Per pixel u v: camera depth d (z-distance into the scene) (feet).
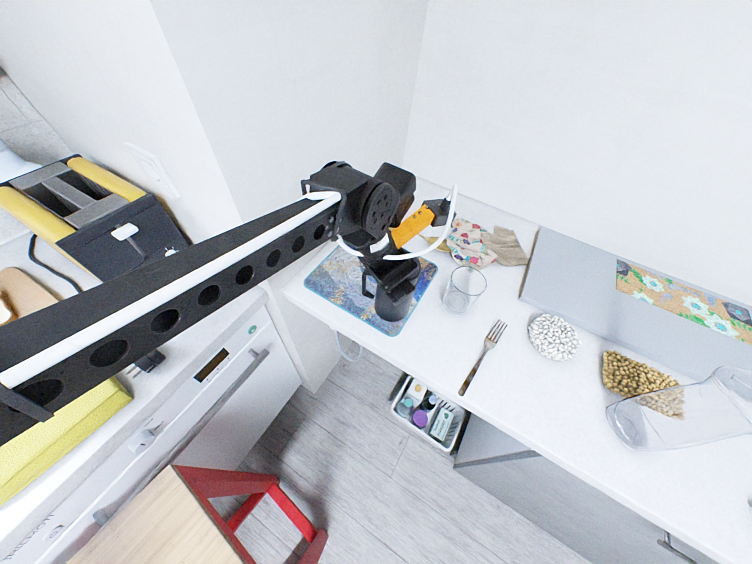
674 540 1.757
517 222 2.830
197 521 1.459
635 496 1.507
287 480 3.784
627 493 1.513
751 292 2.297
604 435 1.680
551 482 2.176
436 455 4.086
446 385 1.792
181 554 1.382
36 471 1.357
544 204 2.682
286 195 1.732
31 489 1.348
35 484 1.360
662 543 1.629
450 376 1.829
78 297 0.463
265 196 1.582
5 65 1.784
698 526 1.449
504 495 3.197
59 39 1.230
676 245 2.348
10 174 1.829
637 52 1.760
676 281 2.413
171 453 1.980
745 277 2.250
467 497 3.815
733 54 1.584
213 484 1.937
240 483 2.397
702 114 1.793
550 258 2.471
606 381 1.832
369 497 3.739
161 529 1.431
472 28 2.092
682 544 1.737
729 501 1.524
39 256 2.161
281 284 2.148
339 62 1.605
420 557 3.425
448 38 2.206
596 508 2.060
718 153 1.871
